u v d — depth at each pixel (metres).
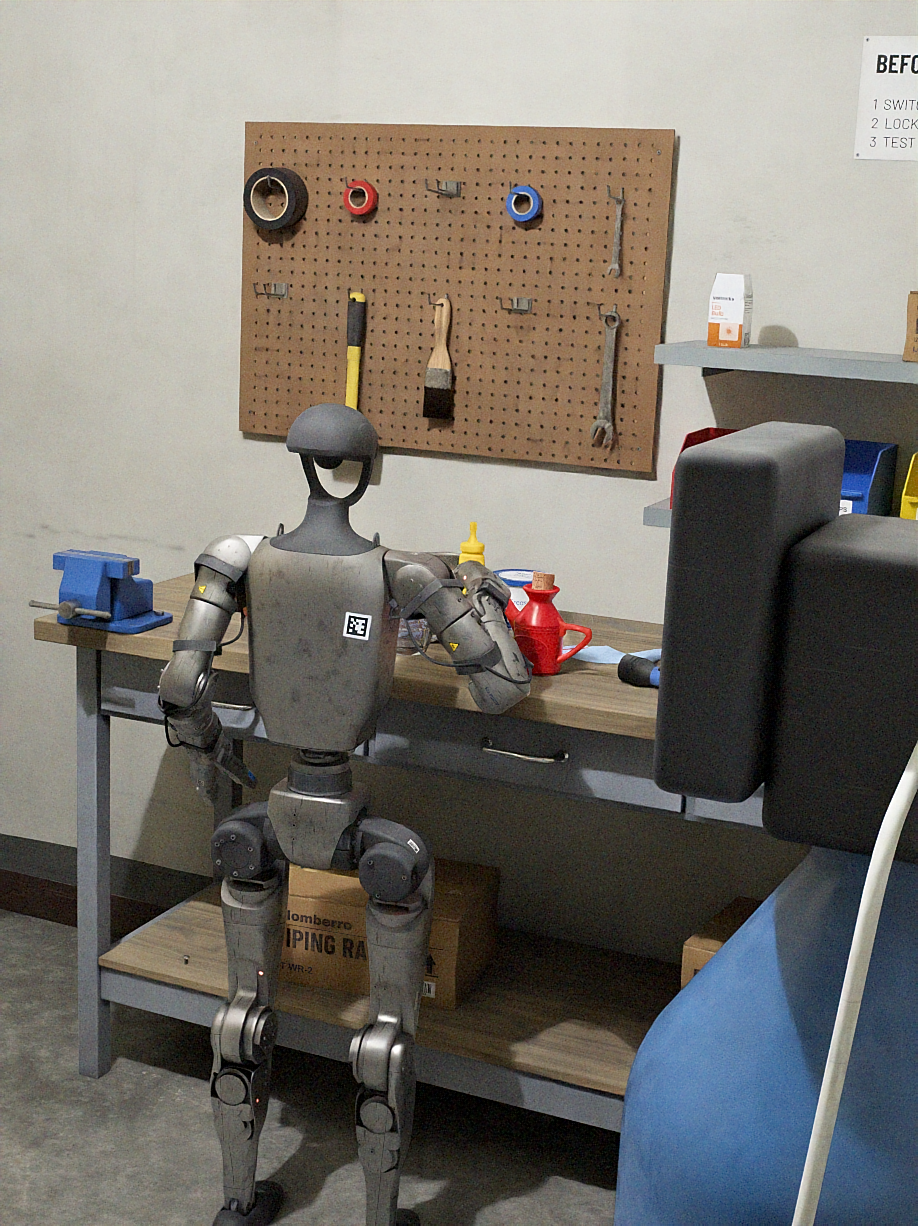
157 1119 3.022
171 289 3.434
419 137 3.134
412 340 3.213
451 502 3.267
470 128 3.091
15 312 3.599
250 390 3.374
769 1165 0.940
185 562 3.538
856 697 0.938
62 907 3.837
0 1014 3.392
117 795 3.719
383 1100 2.535
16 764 3.819
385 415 3.264
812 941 0.985
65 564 2.854
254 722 2.865
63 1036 3.314
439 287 3.172
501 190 3.089
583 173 3.046
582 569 3.183
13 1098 3.068
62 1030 3.339
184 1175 2.846
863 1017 0.952
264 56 3.258
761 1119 0.952
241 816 2.513
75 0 3.405
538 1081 2.781
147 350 3.483
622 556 3.147
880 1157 0.922
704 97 2.934
